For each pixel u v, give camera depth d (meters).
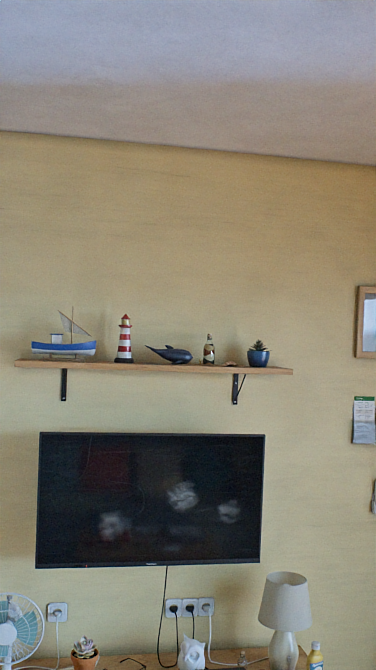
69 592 2.666
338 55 1.788
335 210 2.872
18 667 2.536
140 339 2.712
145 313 2.714
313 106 2.194
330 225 2.868
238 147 2.711
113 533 2.514
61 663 2.585
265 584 2.602
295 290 2.840
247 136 2.557
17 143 2.607
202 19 1.615
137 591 2.720
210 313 2.768
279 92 2.081
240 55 1.817
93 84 2.075
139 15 1.606
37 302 2.629
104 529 2.507
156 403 2.727
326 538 2.881
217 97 2.149
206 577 2.777
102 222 2.676
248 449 2.615
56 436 2.469
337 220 2.874
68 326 2.562
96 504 2.500
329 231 2.867
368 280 2.906
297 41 1.714
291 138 2.558
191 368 2.551
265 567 2.828
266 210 2.811
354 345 2.896
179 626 2.757
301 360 2.849
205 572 2.776
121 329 2.590
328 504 2.881
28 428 2.628
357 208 2.892
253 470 2.620
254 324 2.806
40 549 2.461
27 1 1.552
